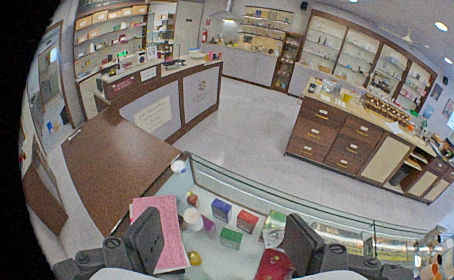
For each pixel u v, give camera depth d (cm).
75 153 39.3
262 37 366.0
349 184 202.8
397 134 151.4
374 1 152.8
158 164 59.3
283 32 346.6
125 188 44.4
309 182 191.2
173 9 347.4
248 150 210.5
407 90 326.5
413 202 196.9
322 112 167.2
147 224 6.0
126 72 78.5
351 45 319.5
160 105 139.2
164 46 416.1
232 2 320.7
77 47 71.6
